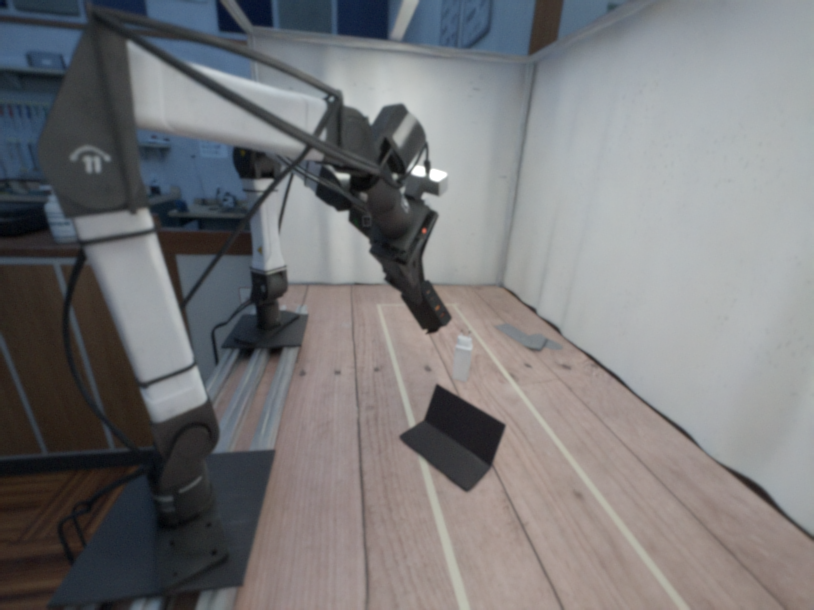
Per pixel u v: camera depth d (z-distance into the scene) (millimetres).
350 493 541
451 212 1421
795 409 547
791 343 541
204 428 408
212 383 731
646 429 713
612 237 900
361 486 554
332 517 503
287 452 610
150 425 373
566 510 533
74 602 361
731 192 618
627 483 585
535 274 1289
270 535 475
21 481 1643
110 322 1497
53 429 1624
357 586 424
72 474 1692
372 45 1153
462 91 1273
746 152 594
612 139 891
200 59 3688
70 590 370
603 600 423
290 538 473
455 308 1264
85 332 1495
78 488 1625
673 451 659
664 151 759
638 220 828
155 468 419
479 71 1256
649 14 781
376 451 622
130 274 330
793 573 464
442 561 455
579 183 1033
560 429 700
